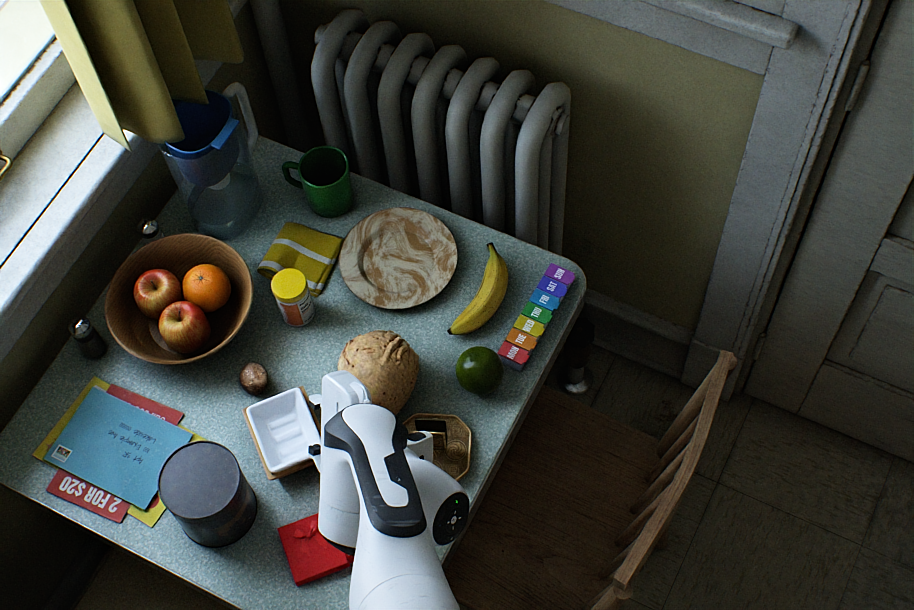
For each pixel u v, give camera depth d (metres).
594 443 2.136
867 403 2.436
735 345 2.437
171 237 1.949
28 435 1.884
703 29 1.759
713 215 2.152
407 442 1.619
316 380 1.898
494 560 2.048
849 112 1.791
